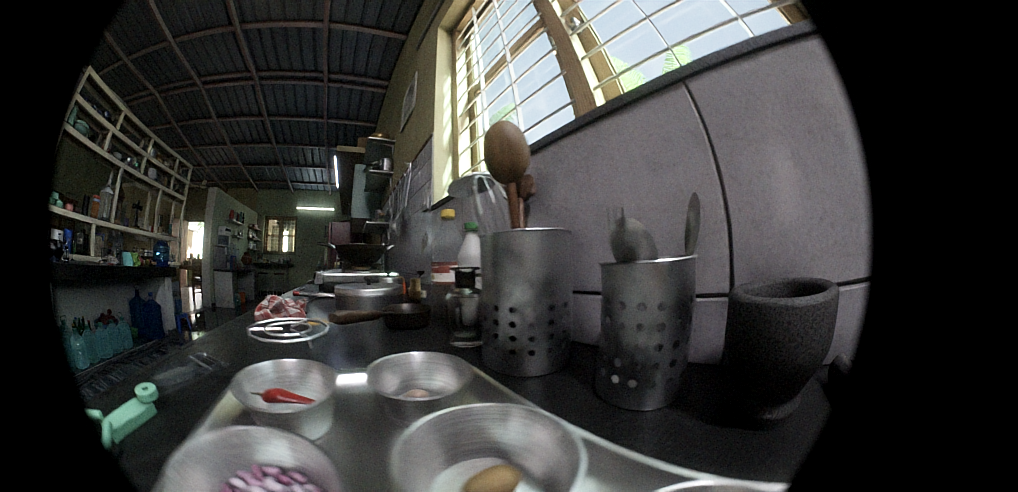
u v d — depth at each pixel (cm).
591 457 8.3
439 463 9.3
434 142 95.3
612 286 16.5
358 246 92.2
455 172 96.6
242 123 285.4
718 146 13.4
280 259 530.0
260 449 5.6
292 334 28.2
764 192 8.9
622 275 15.5
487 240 27.4
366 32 191.9
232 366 16.4
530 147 41.8
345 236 336.7
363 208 228.4
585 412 14.1
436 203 85.5
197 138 256.3
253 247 473.2
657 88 18.7
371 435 12.4
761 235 9.5
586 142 30.8
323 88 285.7
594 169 29.9
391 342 35.6
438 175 94.4
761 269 9.3
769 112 6.1
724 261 13.6
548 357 22.7
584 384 18.8
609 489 5.6
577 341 31.4
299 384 14.9
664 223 20.7
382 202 228.7
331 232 327.9
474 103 96.4
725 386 8.5
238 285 380.5
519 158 24.0
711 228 15.2
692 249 14.5
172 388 6.8
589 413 13.9
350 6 151.2
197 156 288.6
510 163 24.1
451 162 98.0
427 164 98.6
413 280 76.4
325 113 327.0
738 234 12.1
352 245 91.6
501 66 78.0
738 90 9.0
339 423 13.0
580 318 31.3
